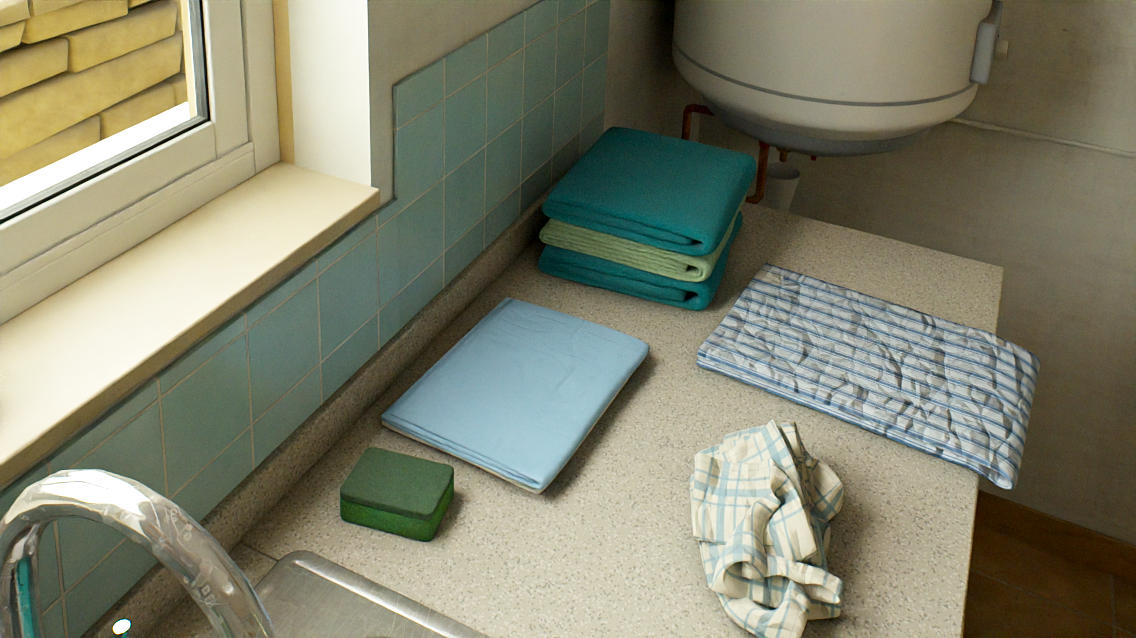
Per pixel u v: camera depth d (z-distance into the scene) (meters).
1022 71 1.930
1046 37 1.897
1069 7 1.867
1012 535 2.170
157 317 0.865
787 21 1.543
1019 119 1.954
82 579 0.806
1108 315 1.978
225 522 0.939
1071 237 1.970
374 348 1.142
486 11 1.266
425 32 1.144
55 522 0.772
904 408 1.142
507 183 1.386
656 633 0.889
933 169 2.050
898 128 1.576
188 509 0.904
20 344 0.828
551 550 0.965
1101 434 2.044
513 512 1.006
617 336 1.228
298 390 1.023
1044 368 2.058
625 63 1.755
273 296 0.961
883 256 1.473
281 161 1.138
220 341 0.904
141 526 0.531
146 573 0.871
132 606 0.849
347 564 0.944
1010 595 2.042
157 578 0.870
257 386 0.962
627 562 0.956
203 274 0.926
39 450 0.737
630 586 0.932
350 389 1.094
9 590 0.603
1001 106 1.962
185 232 0.992
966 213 2.044
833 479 0.994
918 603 0.930
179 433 0.876
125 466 0.826
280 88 1.115
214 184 1.052
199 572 0.522
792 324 1.284
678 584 0.936
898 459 1.095
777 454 0.981
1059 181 1.952
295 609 0.897
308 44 1.080
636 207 1.336
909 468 1.083
